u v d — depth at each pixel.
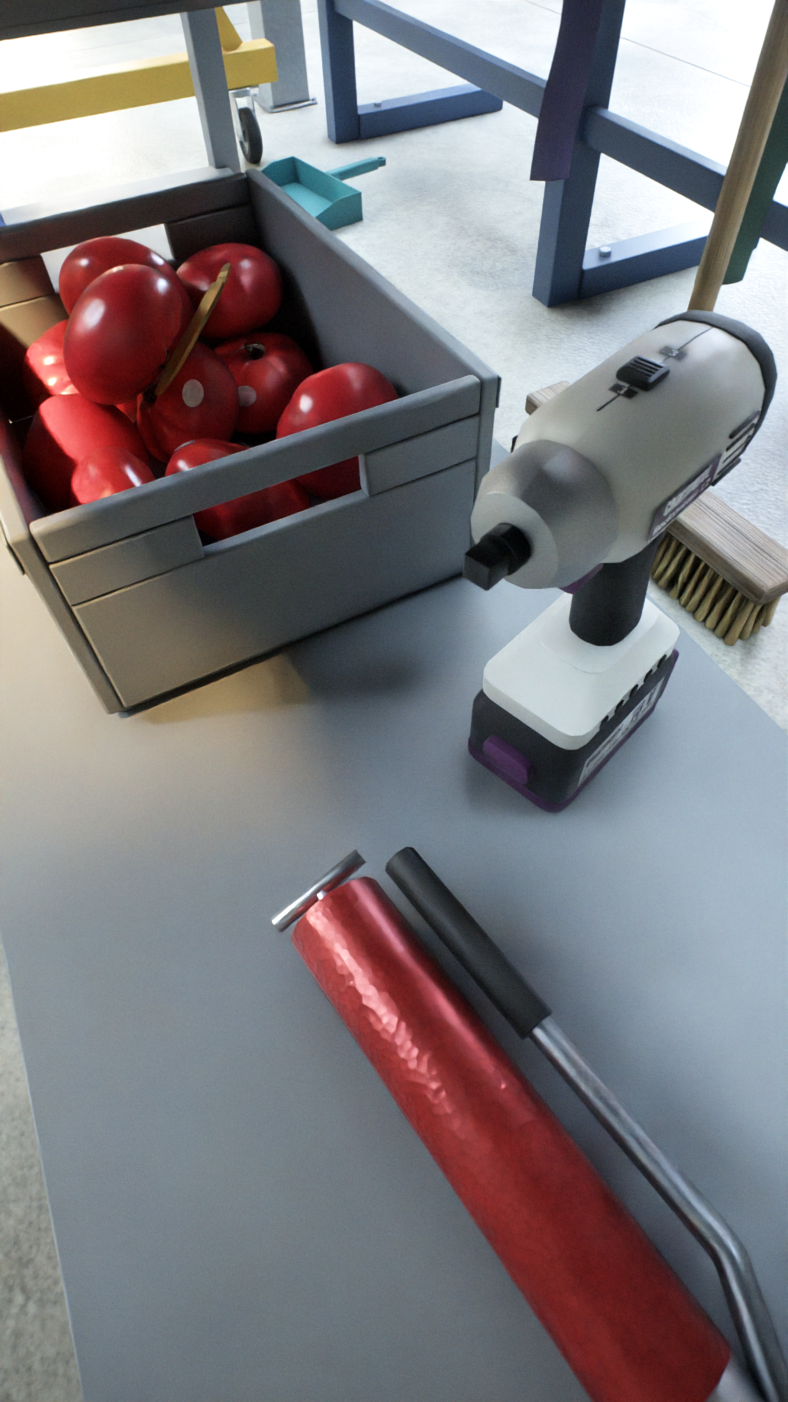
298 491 0.578
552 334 1.198
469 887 0.445
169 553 0.441
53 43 2.315
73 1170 0.366
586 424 0.286
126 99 1.494
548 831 0.465
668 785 0.482
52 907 0.446
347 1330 0.327
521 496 0.277
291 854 0.461
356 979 0.365
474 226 1.444
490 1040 0.354
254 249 0.659
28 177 1.666
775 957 0.415
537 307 1.251
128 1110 0.381
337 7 1.528
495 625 0.568
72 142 1.790
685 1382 0.273
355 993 0.364
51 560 0.407
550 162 0.969
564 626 0.441
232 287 0.636
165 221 0.668
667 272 1.298
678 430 0.290
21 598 0.601
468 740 0.497
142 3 0.616
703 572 0.822
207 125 1.088
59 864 0.462
